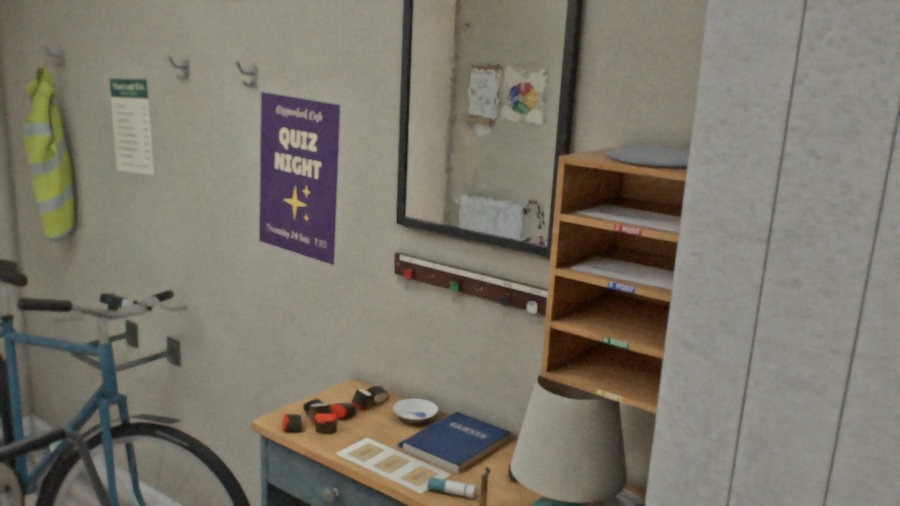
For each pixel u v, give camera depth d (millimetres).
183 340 2639
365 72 1960
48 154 2774
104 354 2254
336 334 2189
